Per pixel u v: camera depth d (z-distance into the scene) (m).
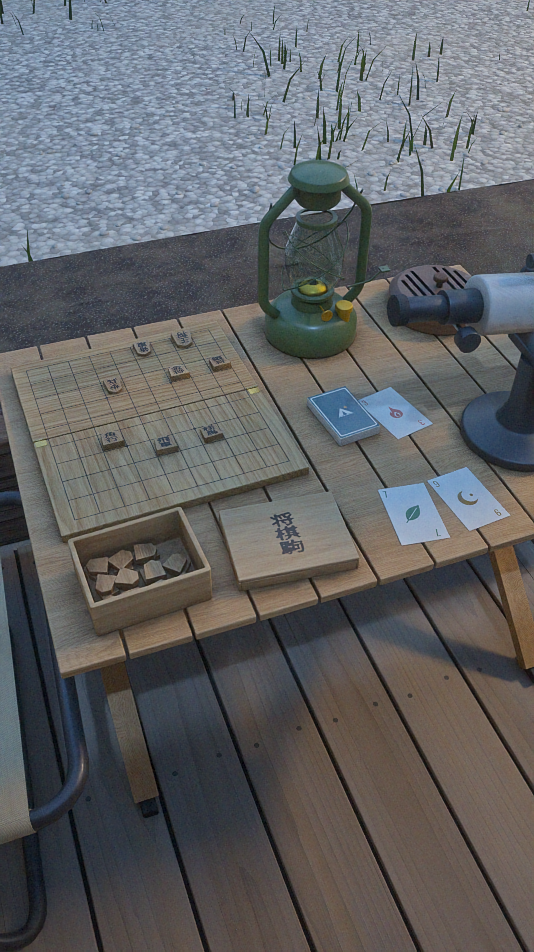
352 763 1.189
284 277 1.729
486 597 1.404
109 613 0.821
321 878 1.074
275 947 1.013
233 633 1.346
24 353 1.176
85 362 1.141
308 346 1.159
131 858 1.089
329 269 1.104
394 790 1.161
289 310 1.172
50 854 1.090
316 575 0.896
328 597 0.884
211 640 1.336
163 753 1.197
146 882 1.067
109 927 1.026
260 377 1.152
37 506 0.966
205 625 0.851
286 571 0.879
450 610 1.384
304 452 1.044
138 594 0.820
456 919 1.038
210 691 1.270
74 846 1.100
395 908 1.047
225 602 0.872
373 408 1.098
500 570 1.290
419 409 1.100
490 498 0.984
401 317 0.864
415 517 0.961
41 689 1.270
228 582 0.891
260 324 1.234
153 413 1.066
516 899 1.056
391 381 1.141
